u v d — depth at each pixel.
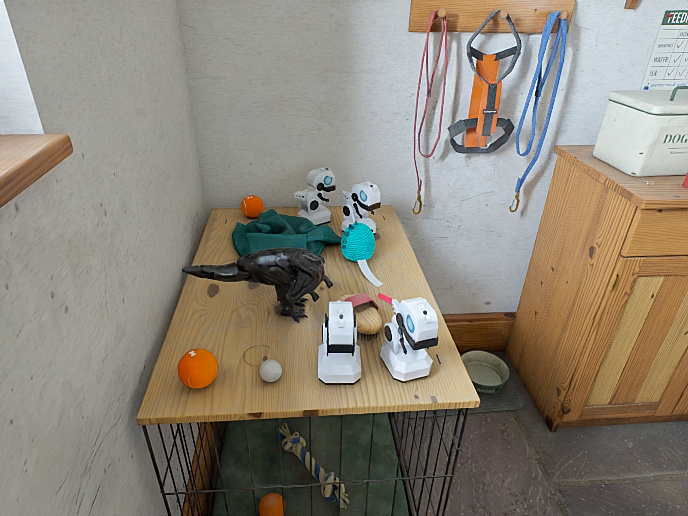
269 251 0.900
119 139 0.752
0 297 0.445
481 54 1.219
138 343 0.813
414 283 1.070
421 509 1.258
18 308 0.473
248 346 0.876
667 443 1.453
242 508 1.179
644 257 1.136
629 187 1.096
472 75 1.288
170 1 1.086
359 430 1.391
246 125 1.308
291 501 1.200
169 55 1.064
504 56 1.223
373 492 1.221
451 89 1.303
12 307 0.463
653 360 1.330
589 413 1.417
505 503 1.275
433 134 1.364
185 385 0.789
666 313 1.242
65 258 0.570
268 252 0.898
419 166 1.412
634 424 1.514
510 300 1.705
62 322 0.558
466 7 1.183
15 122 0.521
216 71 1.231
